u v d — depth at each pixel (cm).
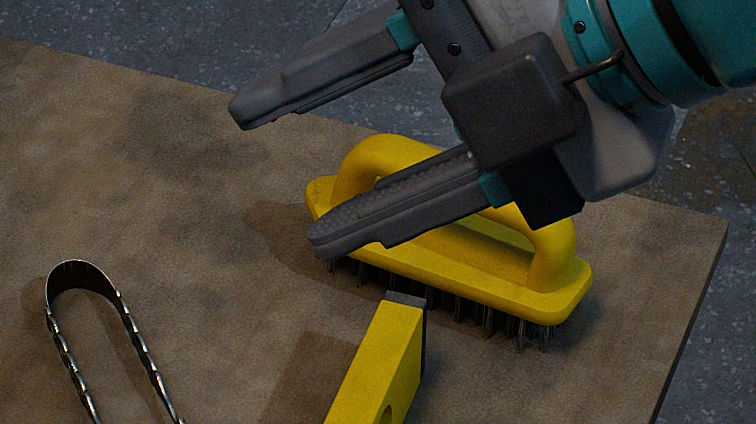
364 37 74.2
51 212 122.2
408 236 77.2
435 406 111.5
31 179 124.3
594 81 71.2
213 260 119.5
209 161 125.7
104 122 128.3
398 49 74.0
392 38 73.9
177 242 120.5
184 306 116.7
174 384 112.4
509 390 112.5
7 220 121.7
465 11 71.7
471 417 111.0
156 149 126.5
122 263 119.2
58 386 112.2
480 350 114.6
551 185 73.7
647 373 113.5
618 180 72.9
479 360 114.0
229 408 111.2
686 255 120.4
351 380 105.5
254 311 116.5
